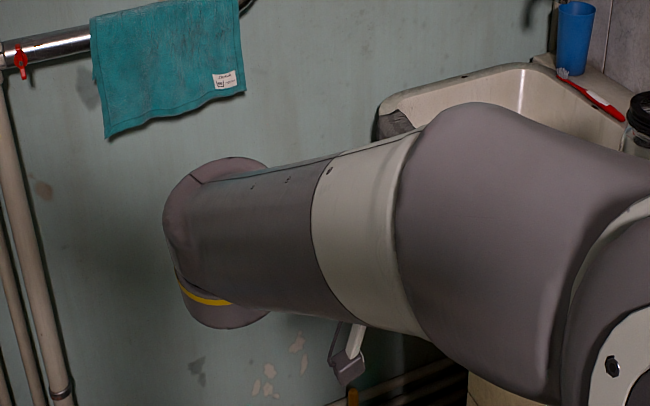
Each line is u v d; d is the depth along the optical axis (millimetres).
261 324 1523
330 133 1416
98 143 1242
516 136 269
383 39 1385
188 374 1497
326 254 346
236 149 1349
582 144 257
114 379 1431
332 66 1363
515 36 1504
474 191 261
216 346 1498
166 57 1129
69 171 1240
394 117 1306
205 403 1542
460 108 296
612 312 195
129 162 1277
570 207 231
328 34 1336
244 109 1325
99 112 1223
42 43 1063
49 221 1259
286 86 1341
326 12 1318
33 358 1278
